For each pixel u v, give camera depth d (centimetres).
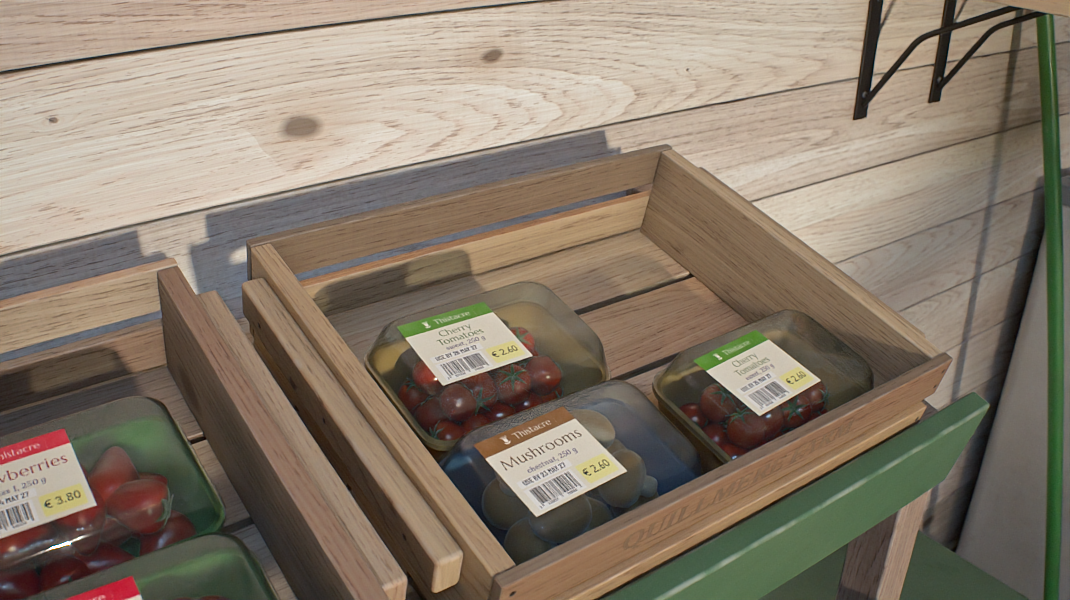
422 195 79.1
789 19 97.4
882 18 106.7
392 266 69.0
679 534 53.5
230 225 69.9
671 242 81.1
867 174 116.6
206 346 52.9
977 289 147.6
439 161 78.8
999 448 162.9
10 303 52.8
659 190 80.6
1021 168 141.6
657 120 91.7
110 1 58.8
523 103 81.5
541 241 77.2
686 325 74.7
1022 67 130.6
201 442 58.0
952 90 121.4
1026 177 143.8
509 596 44.4
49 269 63.1
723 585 55.9
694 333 74.1
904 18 109.3
